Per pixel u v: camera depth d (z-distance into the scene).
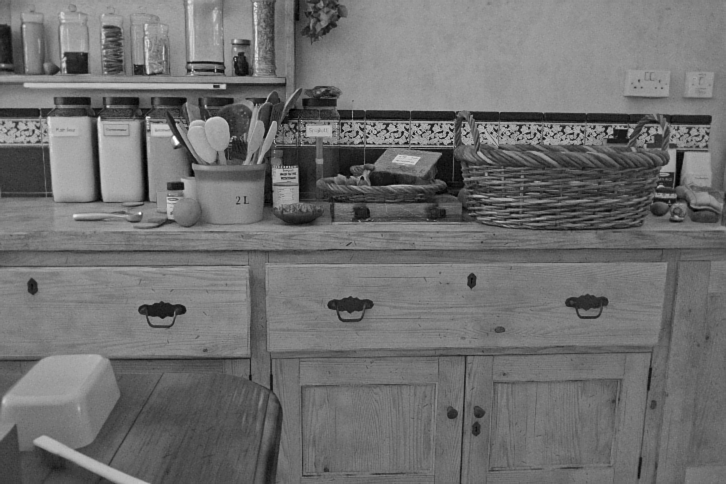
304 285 1.596
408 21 2.113
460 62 2.148
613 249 1.626
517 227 1.616
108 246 1.541
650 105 2.216
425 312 1.629
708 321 1.699
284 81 1.969
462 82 2.161
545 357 1.697
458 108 2.176
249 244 1.562
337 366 1.664
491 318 1.643
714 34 2.184
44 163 2.114
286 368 1.656
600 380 1.725
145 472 0.544
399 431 1.720
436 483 1.744
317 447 1.713
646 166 1.591
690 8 2.163
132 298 1.542
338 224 1.651
